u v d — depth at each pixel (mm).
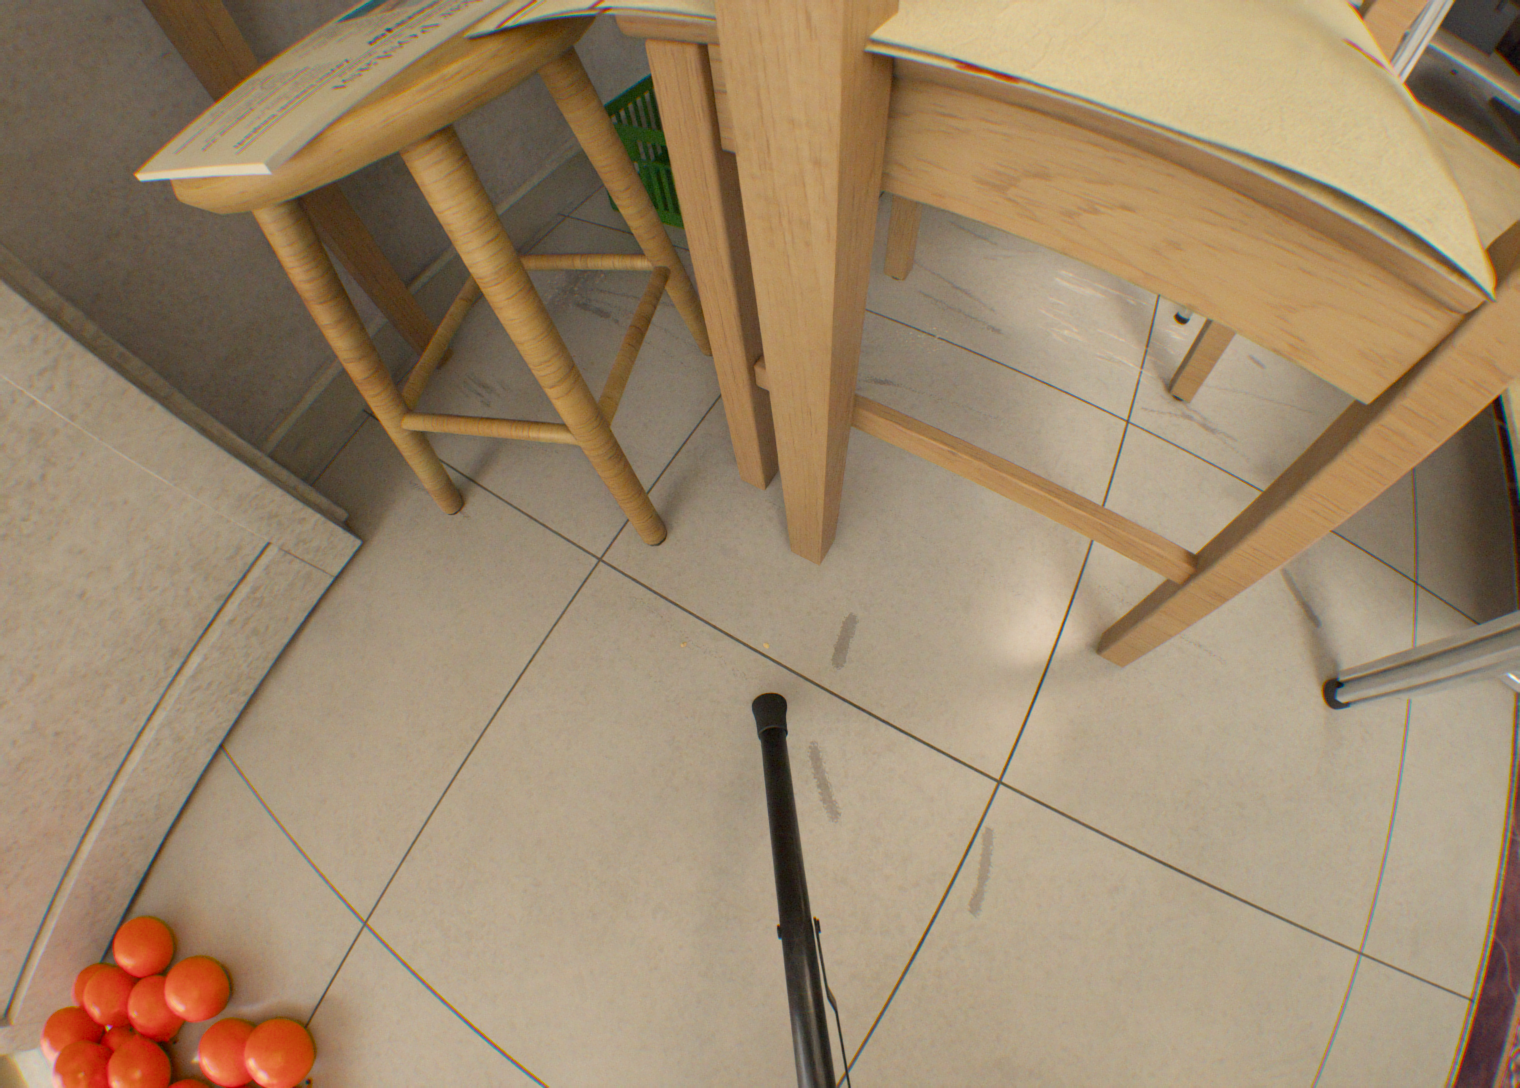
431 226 662
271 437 584
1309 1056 325
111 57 255
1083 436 606
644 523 542
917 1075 370
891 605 540
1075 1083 352
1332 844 404
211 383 493
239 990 396
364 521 617
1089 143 171
